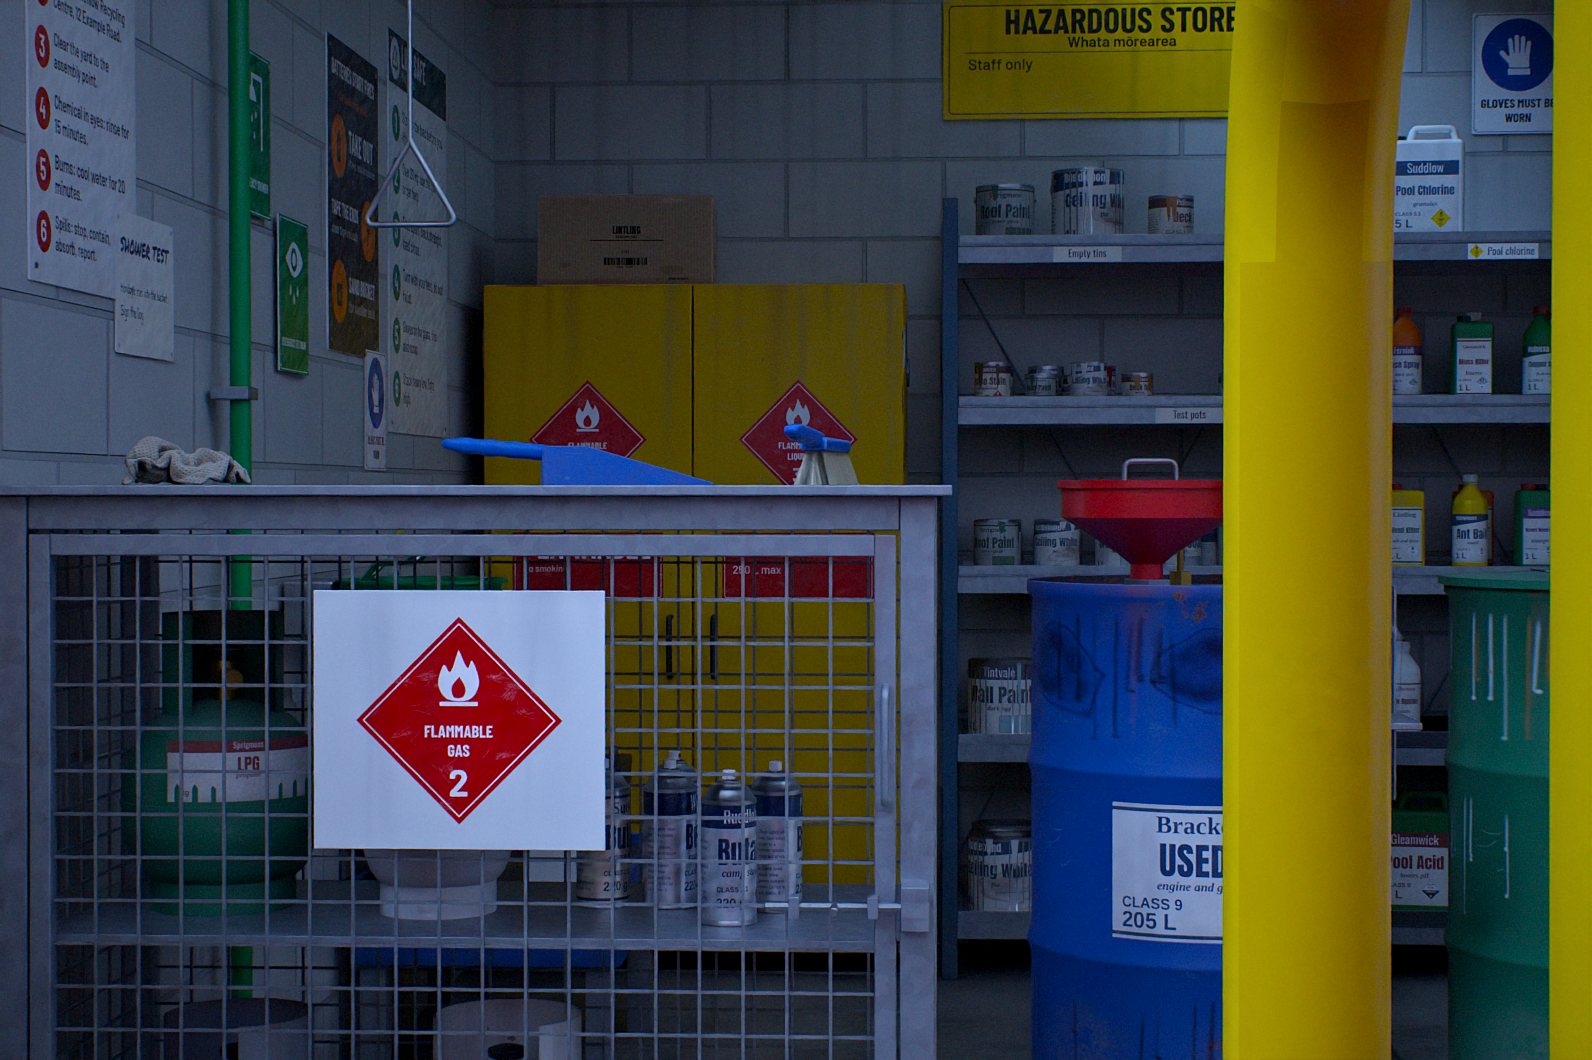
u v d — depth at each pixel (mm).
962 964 6211
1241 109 401
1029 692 6071
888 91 6453
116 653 3568
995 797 6464
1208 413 5966
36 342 3257
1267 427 402
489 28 6448
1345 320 400
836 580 5985
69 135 3365
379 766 2945
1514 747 3962
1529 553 6027
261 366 4315
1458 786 4099
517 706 2934
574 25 6500
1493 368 6045
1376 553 403
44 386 3285
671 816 2938
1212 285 6411
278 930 3028
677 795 3171
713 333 5994
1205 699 3887
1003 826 6258
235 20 3984
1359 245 400
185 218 3888
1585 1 184
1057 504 6443
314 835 2951
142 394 3681
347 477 4929
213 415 4034
